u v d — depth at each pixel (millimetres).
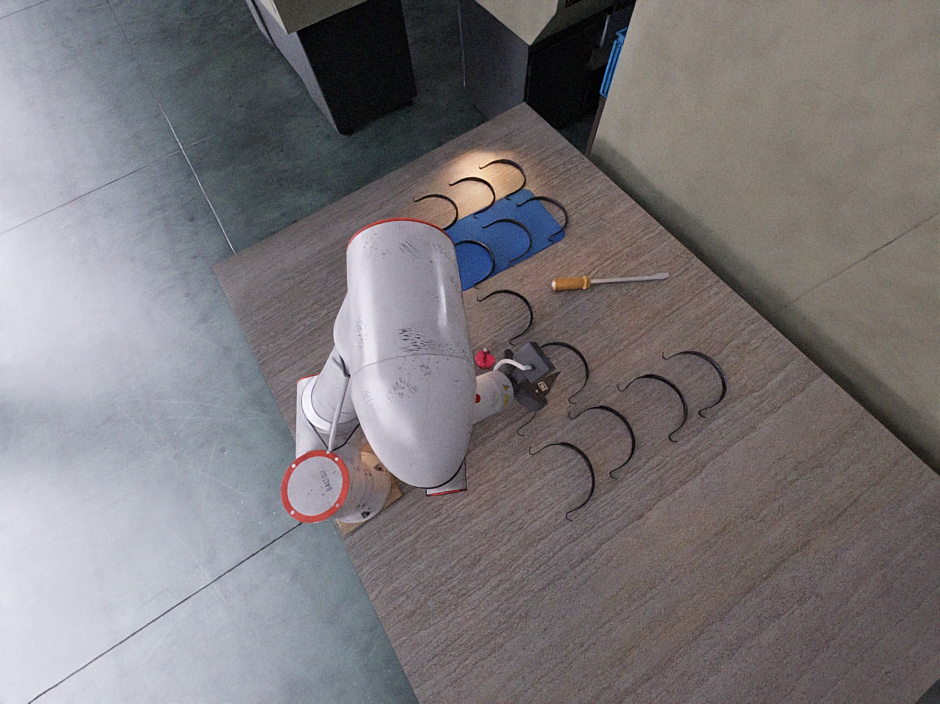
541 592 714
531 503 772
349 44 1988
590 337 897
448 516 771
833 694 637
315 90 2211
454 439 298
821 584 694
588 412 832
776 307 967
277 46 2635
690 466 780
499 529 757
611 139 1129
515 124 1168
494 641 690
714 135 866
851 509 736
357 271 325
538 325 916
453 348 301
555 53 1807
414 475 307
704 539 731
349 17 1893
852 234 743
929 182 614
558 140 1133
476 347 904
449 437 294
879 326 787
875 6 563
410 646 695
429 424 281
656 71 900
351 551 758
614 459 794
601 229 1007
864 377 870
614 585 712
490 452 813
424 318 296
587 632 688
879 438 780
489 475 796
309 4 1743
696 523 742
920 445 846
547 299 940
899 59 571
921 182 622
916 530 717
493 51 1937
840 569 701
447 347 296
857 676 644
